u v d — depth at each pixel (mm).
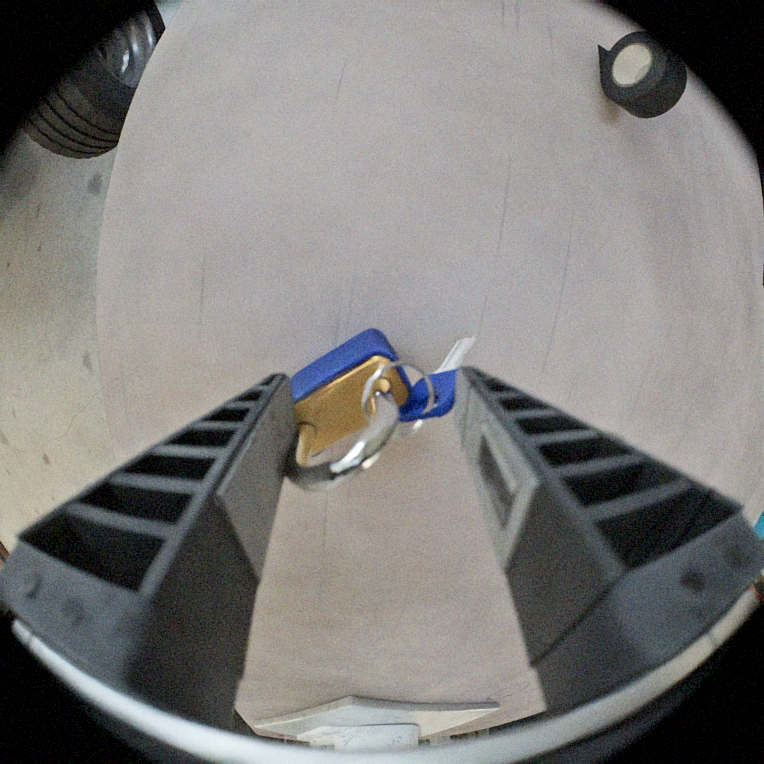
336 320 133
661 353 151
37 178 599
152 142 97
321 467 72
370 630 209
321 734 299
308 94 100
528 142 112
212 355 133
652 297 139
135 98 85
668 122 101
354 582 186
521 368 146
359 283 129
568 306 138
